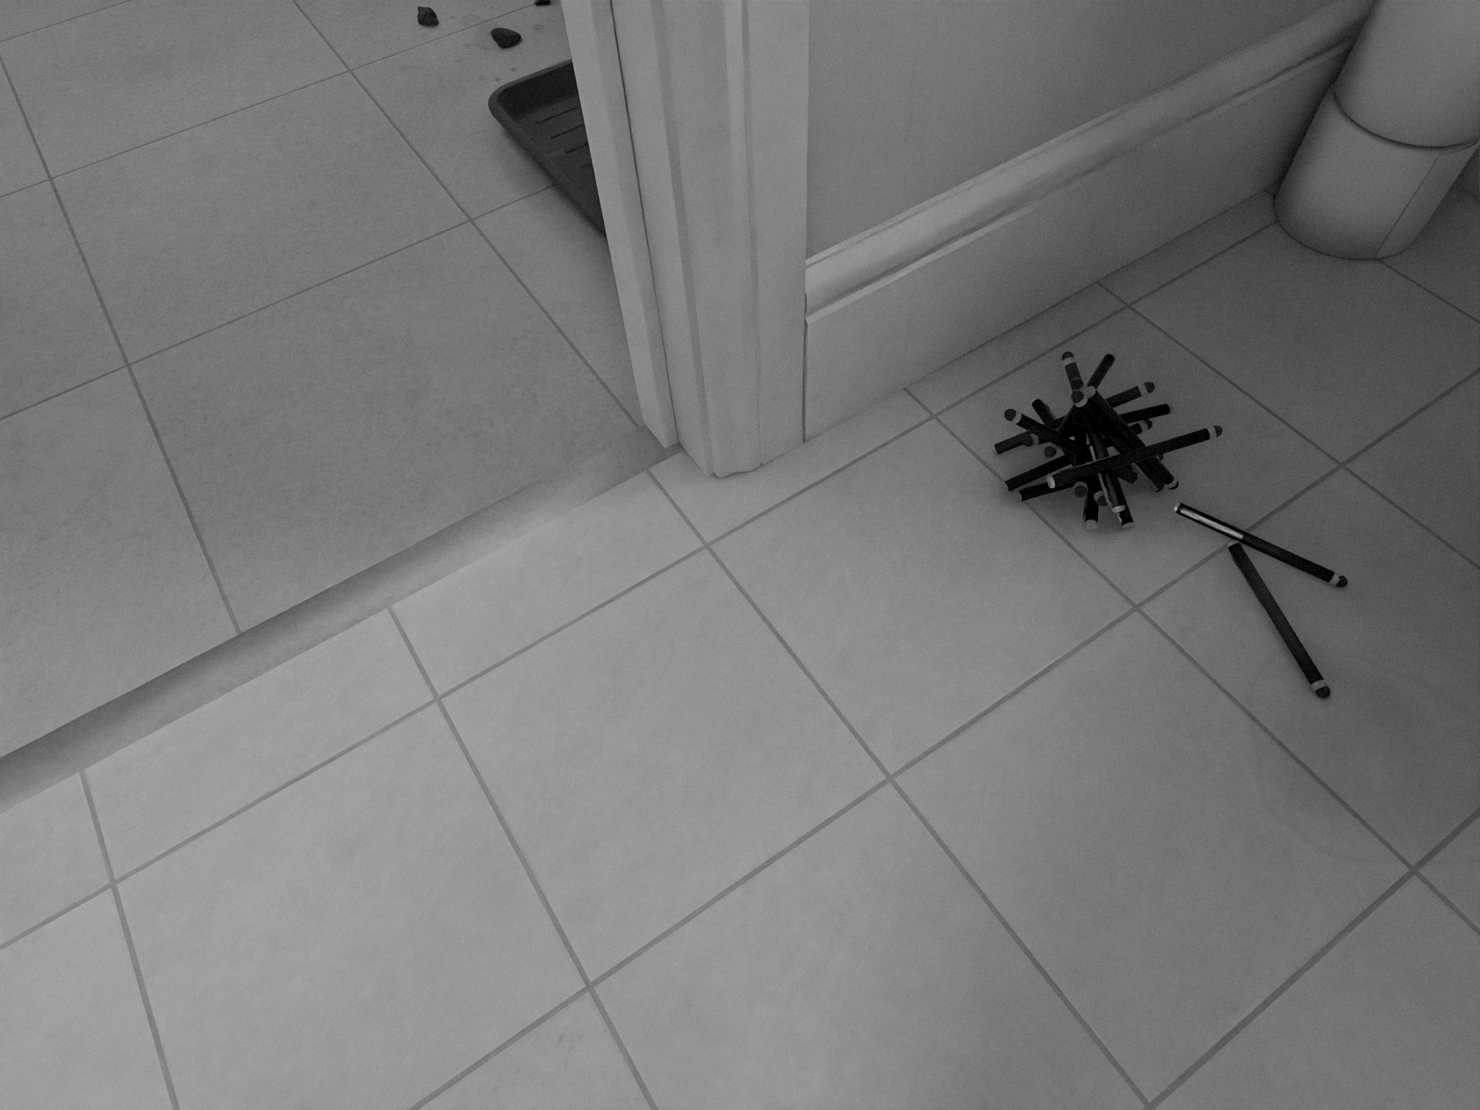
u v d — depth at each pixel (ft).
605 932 1.684
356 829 1.805
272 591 2.110
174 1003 1.649
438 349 2.507
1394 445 2.202
